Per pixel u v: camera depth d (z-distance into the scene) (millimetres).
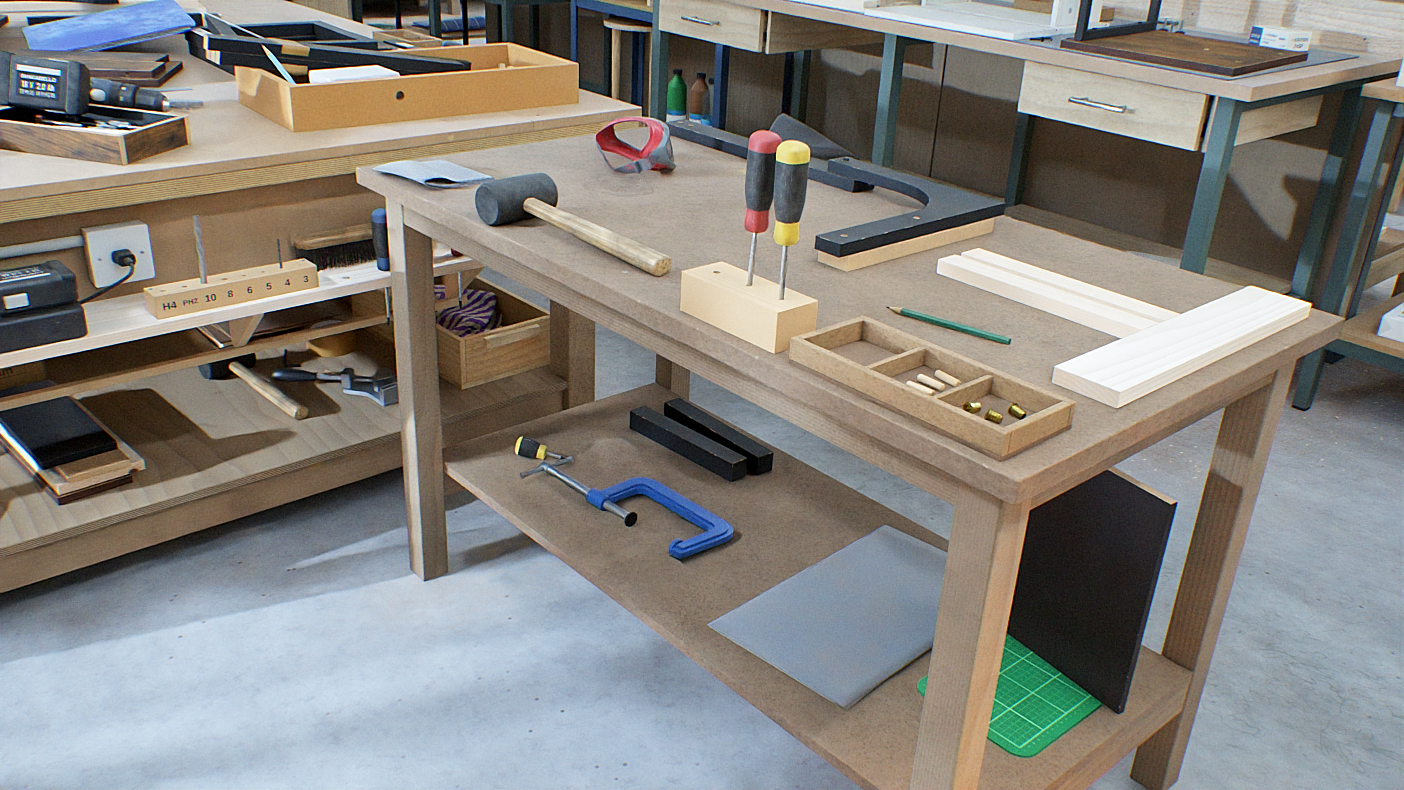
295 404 2276
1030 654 1600
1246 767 1746
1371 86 2582
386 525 2228
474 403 2376
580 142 2008
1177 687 1568
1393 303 2993
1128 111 2611
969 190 3833
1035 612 1583
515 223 1580
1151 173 3435
